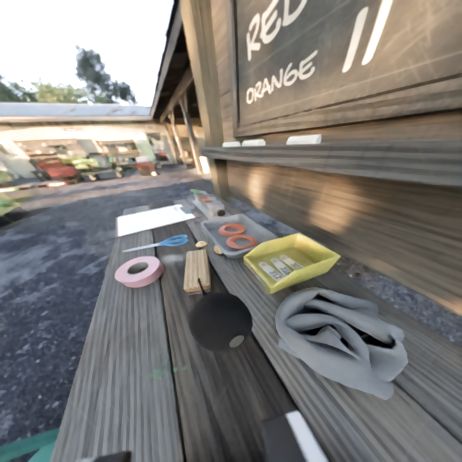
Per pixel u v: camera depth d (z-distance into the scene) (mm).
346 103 228
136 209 728
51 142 7202
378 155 157
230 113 517
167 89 4446
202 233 493
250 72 362
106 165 8671
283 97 317
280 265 340
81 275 1361
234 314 179
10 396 696
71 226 2296
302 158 234
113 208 2911
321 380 179
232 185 747
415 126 192
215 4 382
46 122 6812
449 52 149
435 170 129
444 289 233
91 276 1343
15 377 756
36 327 971
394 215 248
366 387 157
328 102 252
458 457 132
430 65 160
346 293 276
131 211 708
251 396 171
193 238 470
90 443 149
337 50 217
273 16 270
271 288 261
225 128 584
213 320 171
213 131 595
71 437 153
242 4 310
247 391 174
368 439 142
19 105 7119
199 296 288
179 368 196
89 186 4959
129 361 205
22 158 7268
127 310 271
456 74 151
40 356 829
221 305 186
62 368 777
